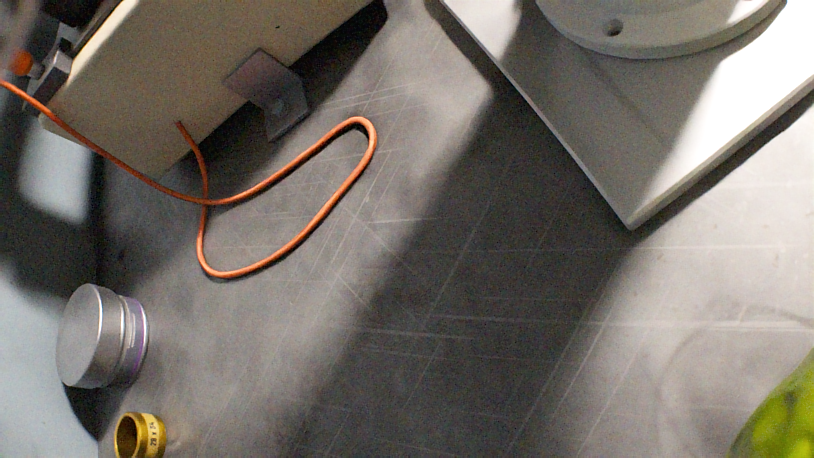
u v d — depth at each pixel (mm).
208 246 353
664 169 188
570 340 201
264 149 349
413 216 262
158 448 316
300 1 298
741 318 167
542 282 215
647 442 173
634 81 205
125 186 458
